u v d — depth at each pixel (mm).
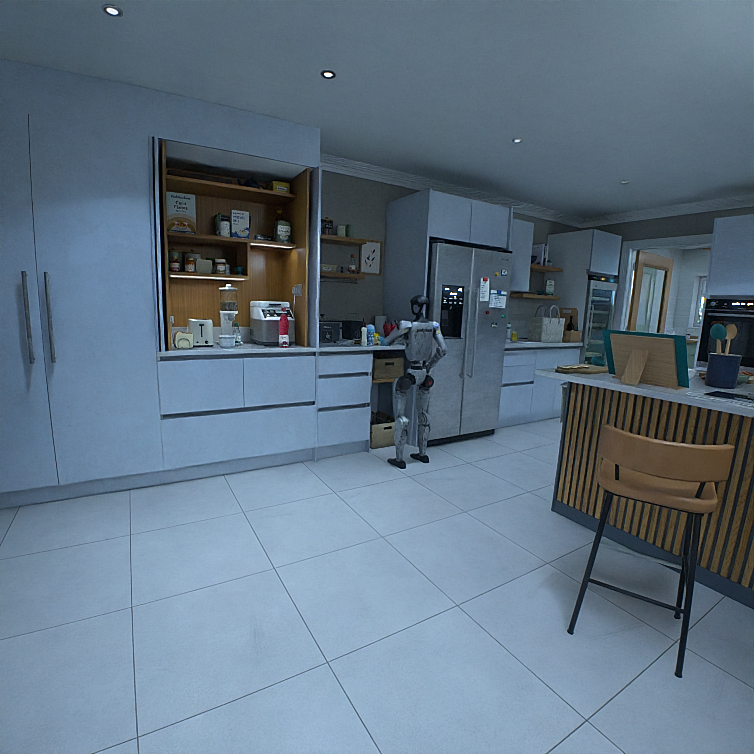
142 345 2474
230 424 2836
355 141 3039
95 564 1846
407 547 2114
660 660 1407
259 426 2946
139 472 2585
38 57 1923
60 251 2180
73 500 2430
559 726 1171
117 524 2198
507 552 2089
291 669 1356
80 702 1176
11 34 1725
